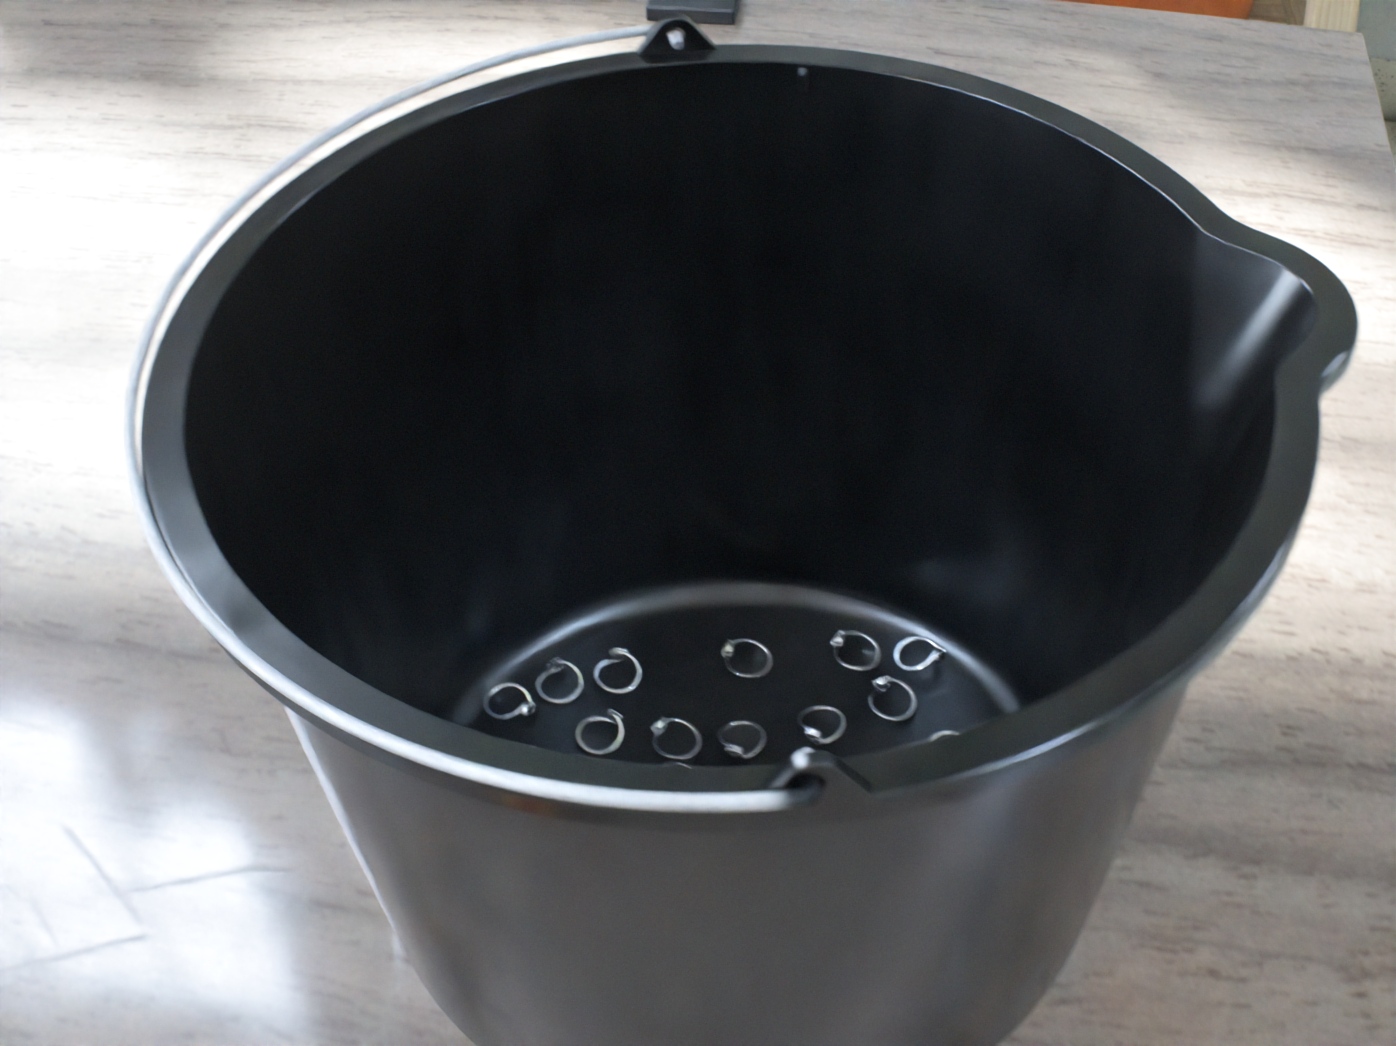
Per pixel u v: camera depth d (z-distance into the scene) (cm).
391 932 76.4
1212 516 65.4
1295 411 58.7
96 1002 73.8
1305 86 121.9
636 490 85.4
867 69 73.9
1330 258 107.8
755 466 85.4
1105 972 73.9
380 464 76.0
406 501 77.9
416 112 72.6
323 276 70.5
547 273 78.1
